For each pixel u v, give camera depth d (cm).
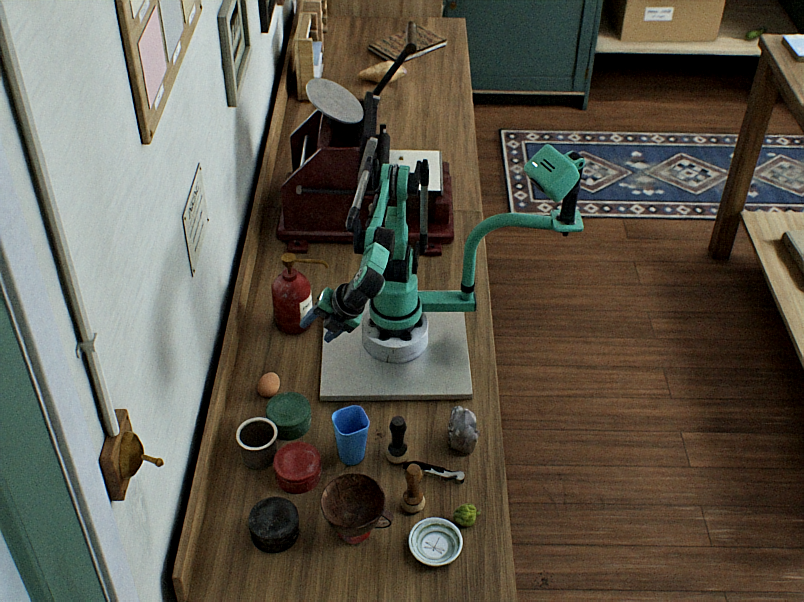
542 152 173.3
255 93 242.0
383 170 171.2
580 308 341.7
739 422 302.3
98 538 118.1
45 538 103.5
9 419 93.6
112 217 125.0
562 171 169.1
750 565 263.0
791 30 445.3
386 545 165.6
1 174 87.2
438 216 227.8
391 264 185.0
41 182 98.1
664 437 297.1
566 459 289.7
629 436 297.1
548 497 279.0
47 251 102.4
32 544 99.9
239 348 201.5
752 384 315.0
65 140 107.3
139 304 138.4
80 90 112.0
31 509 99.5
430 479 176.5
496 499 173.4
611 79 469.5
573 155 173.5
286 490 173.4
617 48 428.2
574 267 359.1
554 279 353.6
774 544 268.3
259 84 248.4
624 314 339.7
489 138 426.4
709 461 290.2
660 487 282.5
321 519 169.4
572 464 288.3
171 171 156.2
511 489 280.9
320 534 167.1
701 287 351.7
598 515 274.5
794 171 410.2
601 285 351.5
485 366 198.9
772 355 325.5
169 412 157.2
